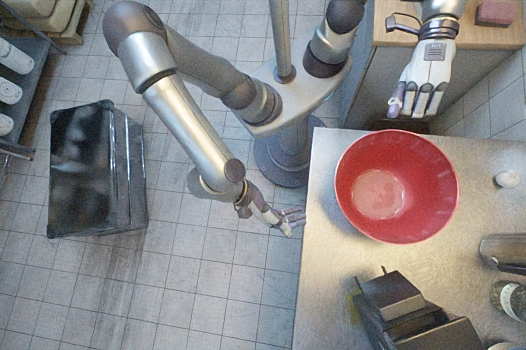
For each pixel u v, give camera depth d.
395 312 0.473
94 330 1.649
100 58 2.107
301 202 1.672
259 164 1.708
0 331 1.717
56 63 2.149
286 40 0.775
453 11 0.449
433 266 0.698
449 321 0.382
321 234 0.749
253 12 2.032
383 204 0.741
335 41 0.842
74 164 1.522
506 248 0.603
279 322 1.535
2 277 1.797
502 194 0.716
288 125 0.961
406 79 0.477
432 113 0.485
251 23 2.012
